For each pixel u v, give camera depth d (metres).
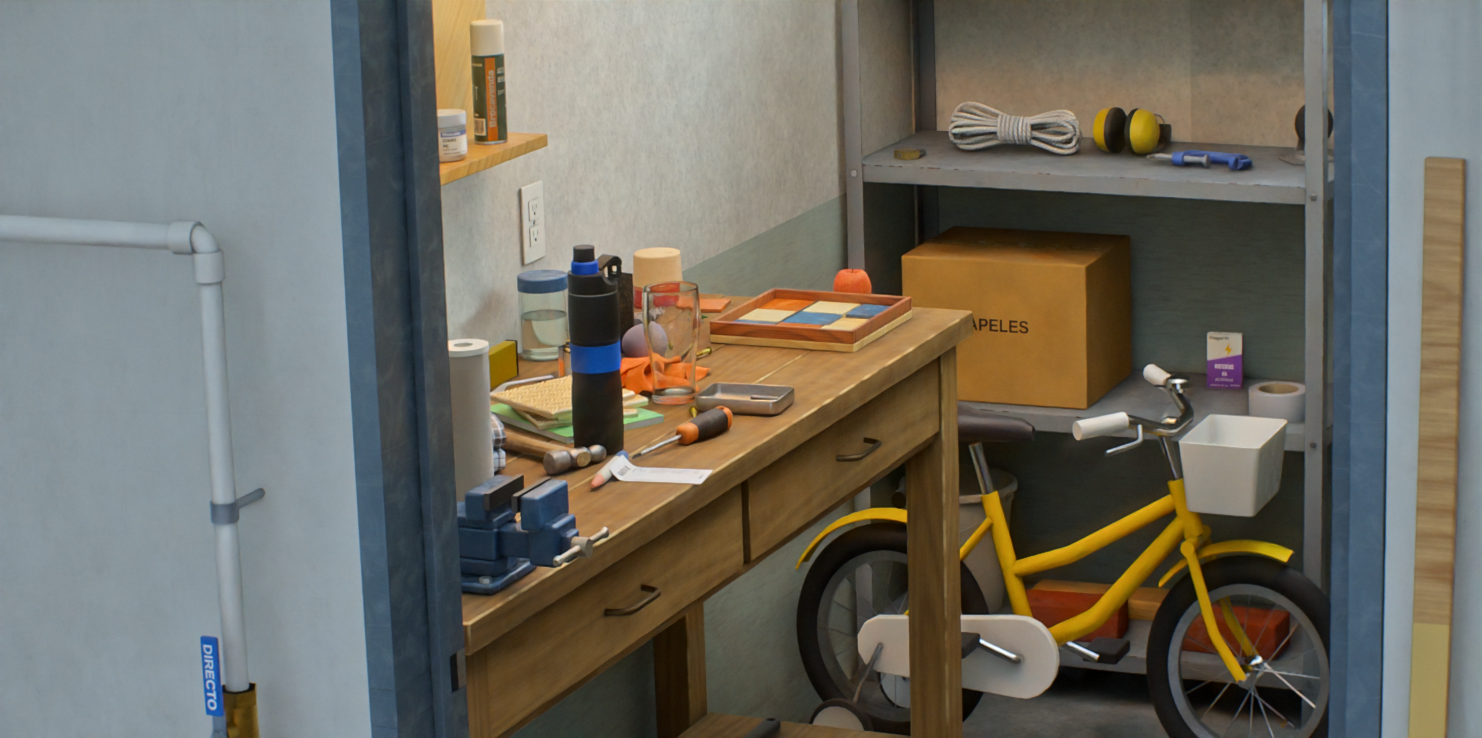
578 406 4.599
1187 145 6.445
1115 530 5.931
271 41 2.785
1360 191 2.407
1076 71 6.562
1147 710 6.344
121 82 2.861
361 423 2.821
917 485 5.411
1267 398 6.169
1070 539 6.773
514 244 5.209
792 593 6.307
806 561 6.250
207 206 2.847
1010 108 6.638
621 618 4.339
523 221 5.220
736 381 4.995
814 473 4.904
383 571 2.842
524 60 5.202
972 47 6.646
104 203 2.894
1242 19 6.392
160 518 2.938
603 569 4.217
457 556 2.952
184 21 2.819
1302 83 6.367
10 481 3.005
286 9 2.773
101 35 2.860
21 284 2.953
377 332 2.801
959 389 6.420
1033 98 6.612
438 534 2.896
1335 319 2.570
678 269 5.498
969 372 6.404
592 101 5.425
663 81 5.664
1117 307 6.470
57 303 2.939
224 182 2.835
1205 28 6.429
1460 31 2.353
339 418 2.833
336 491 2.850
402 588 2.865
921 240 6.755
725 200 5.925
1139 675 6.544
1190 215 6.521
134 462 2.938
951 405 5.399
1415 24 2.366
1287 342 6.488
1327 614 5.784
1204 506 5.767
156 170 2.863
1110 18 6.508
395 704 2.866
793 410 4.813
